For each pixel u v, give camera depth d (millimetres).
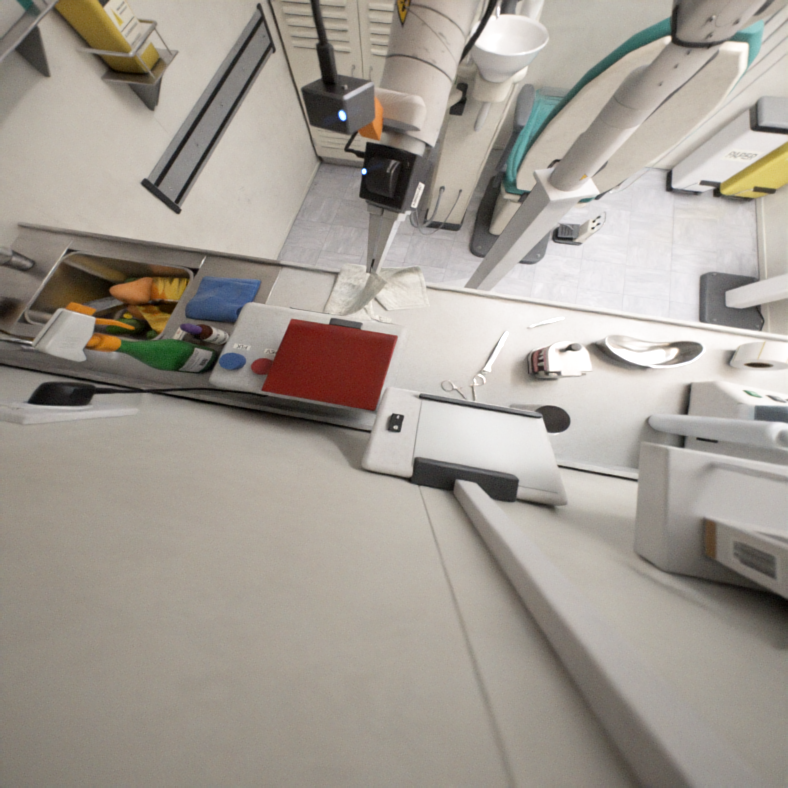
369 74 1127
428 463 203
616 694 58
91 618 64
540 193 624
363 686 59
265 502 135
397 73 201
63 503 106
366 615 78
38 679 51
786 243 1395
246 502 131
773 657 89
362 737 51
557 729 57
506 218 1359
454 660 69
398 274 508
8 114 506
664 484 144
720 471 144
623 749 54
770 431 302
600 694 61
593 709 61
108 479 130
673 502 140
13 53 492
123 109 670
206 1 782
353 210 1609
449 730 54
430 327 492
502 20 687
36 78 525
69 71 564
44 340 261
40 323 506
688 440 421
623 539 166
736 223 1550
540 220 675
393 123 210
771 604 121
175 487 134
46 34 522
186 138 828
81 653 56
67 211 624
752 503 140
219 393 467
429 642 73
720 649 89
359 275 501
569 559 130
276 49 1089
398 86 205
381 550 111
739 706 70
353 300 501
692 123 697
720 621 103
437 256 1522
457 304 503
